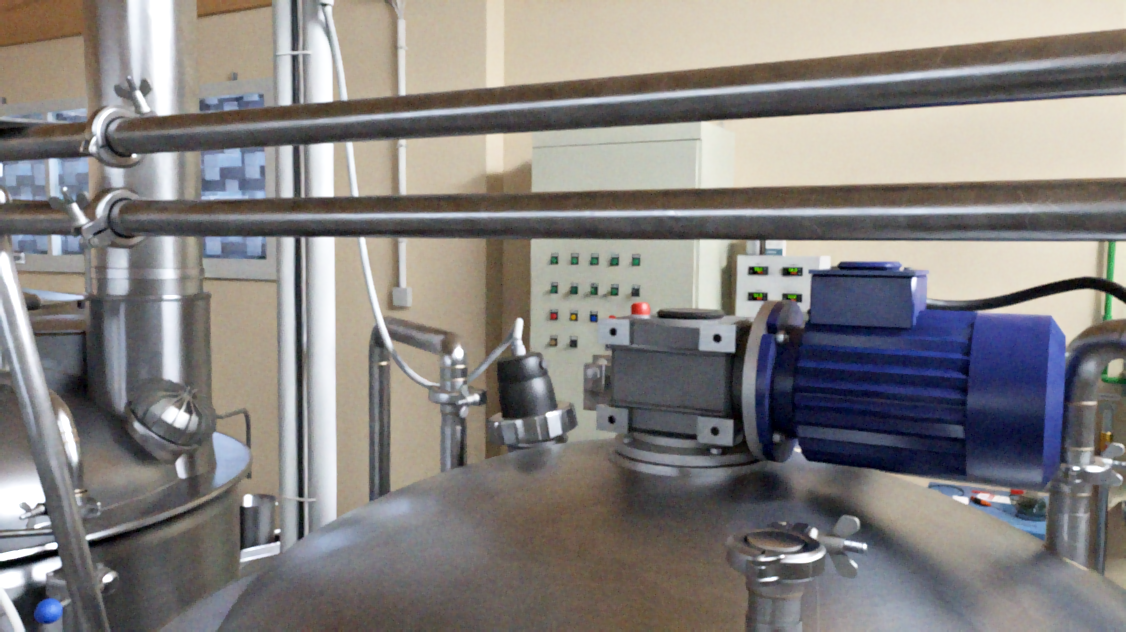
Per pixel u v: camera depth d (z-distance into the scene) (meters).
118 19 1.682
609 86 0.675
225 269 5.719
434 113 0.749
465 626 0.709
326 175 1.364
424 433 4.866
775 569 0.590
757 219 0.626
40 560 1.415
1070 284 0.933
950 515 0.907
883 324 0.832
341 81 1.374
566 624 0.690
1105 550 3.495
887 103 0.589
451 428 1.244
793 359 0.871
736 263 4.145
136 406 1.687
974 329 0.800
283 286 1.387
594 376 1.217
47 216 1.005
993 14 3.587
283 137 0.838
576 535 0.795
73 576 1.133
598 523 0.810
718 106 0.637
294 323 1.394
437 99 0.750
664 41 4.242
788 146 3.999
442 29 4.641
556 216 0.701
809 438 0.859
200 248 1.824
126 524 1.483
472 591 0.746
